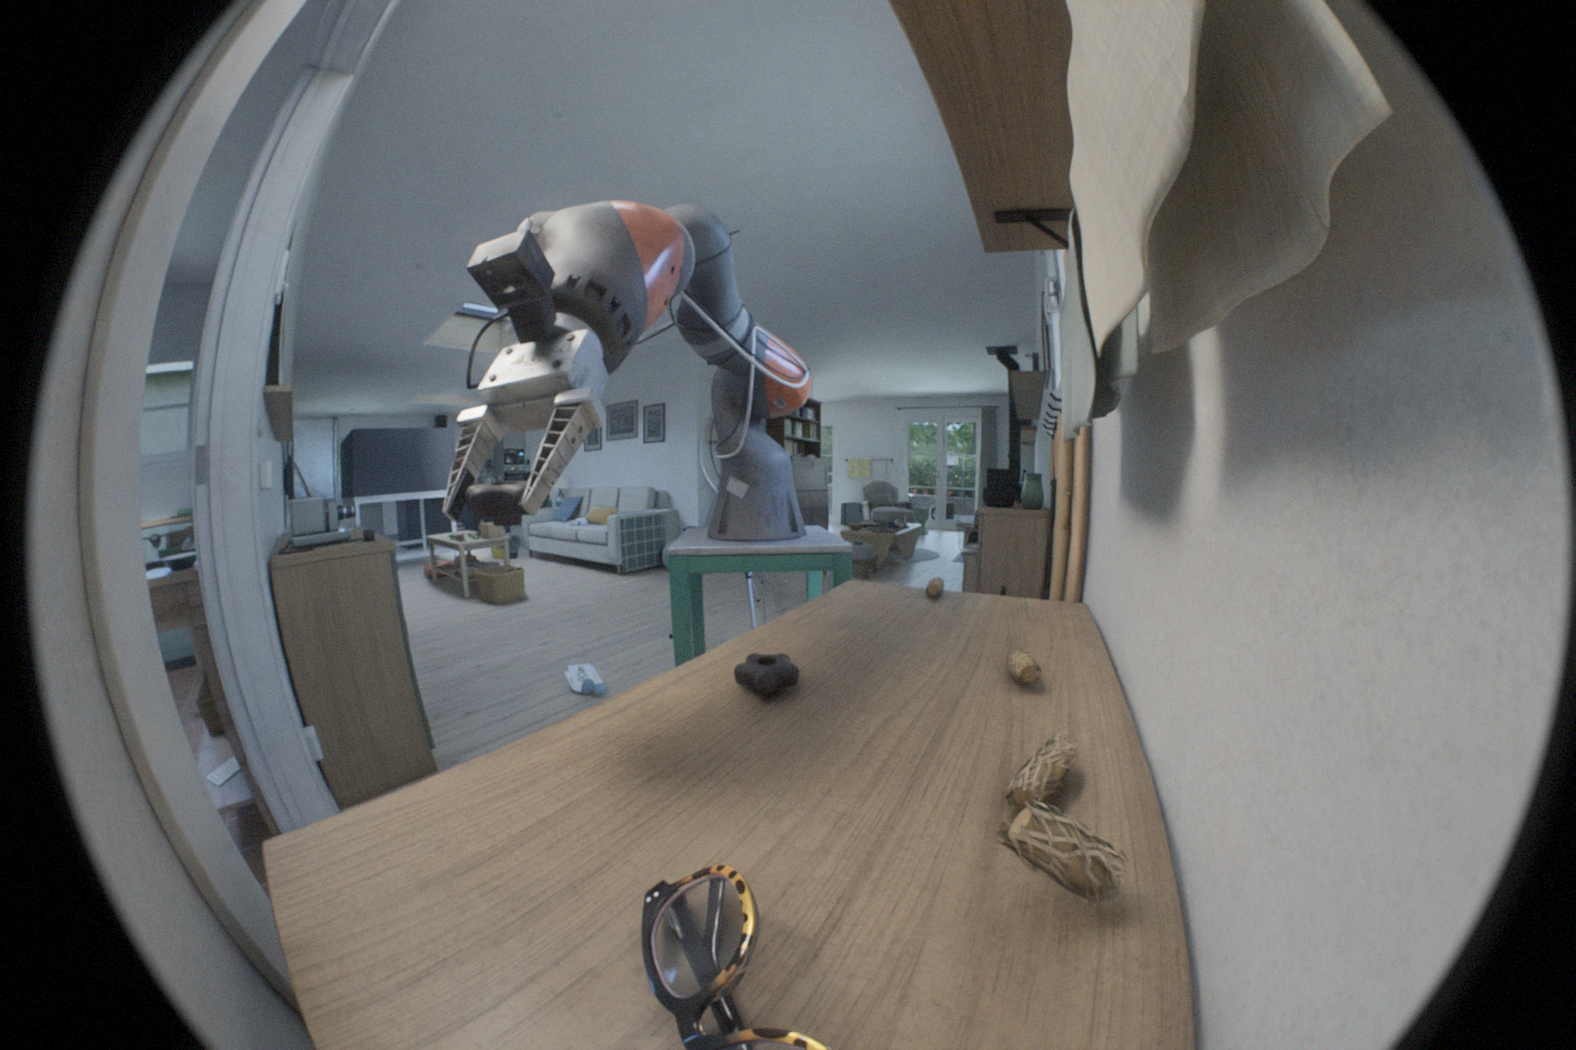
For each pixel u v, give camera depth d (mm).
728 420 1018
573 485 5921
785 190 2031
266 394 621
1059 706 313
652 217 333
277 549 809
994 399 7650
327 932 71
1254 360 136
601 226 296
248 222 303
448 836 159
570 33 793
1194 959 94
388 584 1013
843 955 129
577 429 243
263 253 377
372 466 3472
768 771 255
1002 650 441
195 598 398
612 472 5463
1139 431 378
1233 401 165
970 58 203
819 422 6618
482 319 4110
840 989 113
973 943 127
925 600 644
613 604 3280
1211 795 145
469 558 3850
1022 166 328
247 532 480
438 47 605
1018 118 260
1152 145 62
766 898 159
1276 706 109
